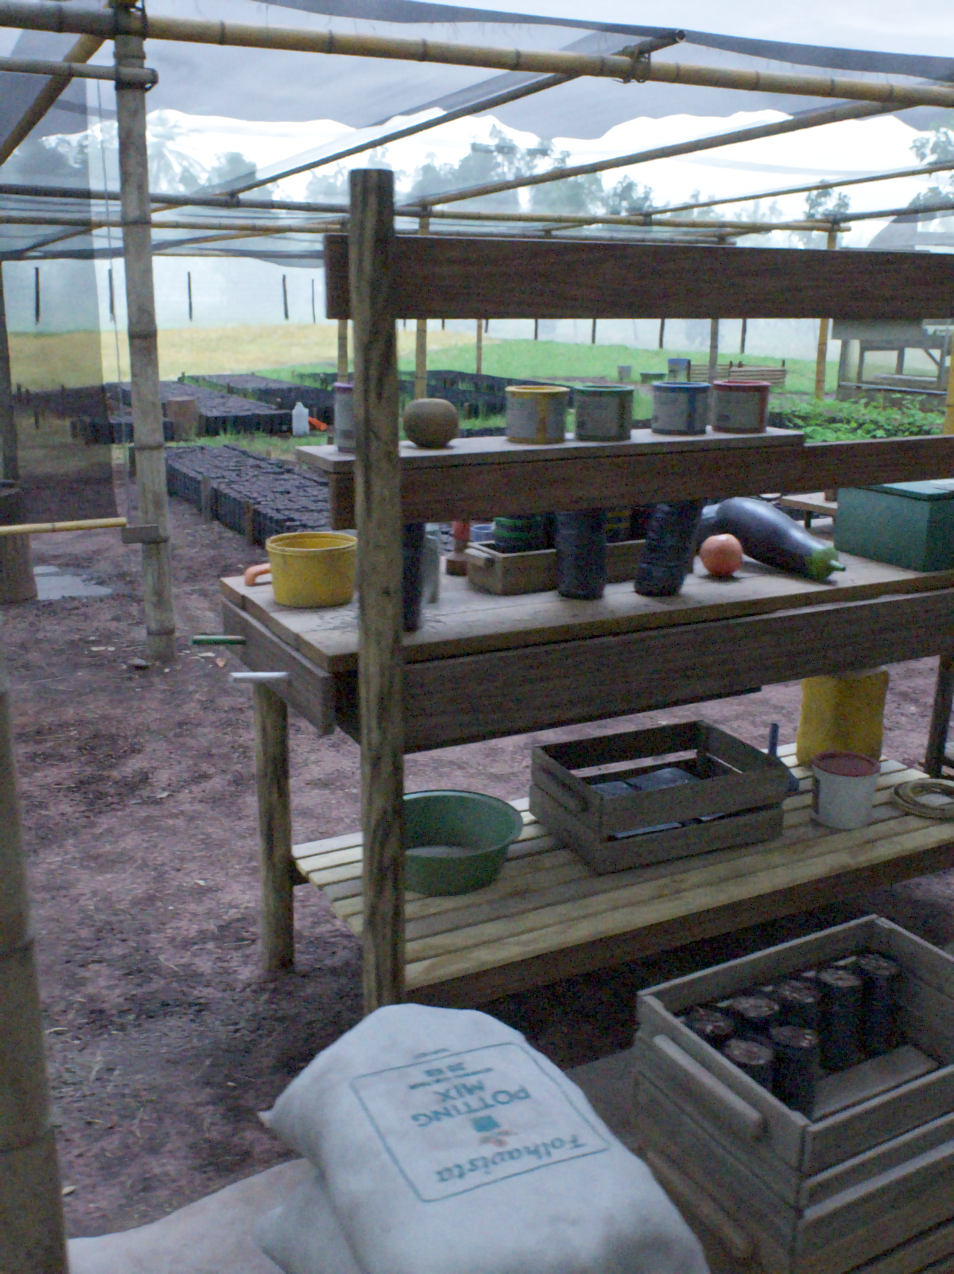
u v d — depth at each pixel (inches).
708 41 174.28
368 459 63.77
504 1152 49.51
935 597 88.59
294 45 158.36
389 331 62.19
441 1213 46.09
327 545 82.56
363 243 60.81
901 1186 58.62
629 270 70.73
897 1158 57.85
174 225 418.91
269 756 88.34
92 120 235.42
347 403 67.23
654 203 392.48
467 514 69.84
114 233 486.01
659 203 393.79
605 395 73.81
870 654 86.95
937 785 104.05
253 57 179.87
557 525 79.96
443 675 70.85
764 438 78.53
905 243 565.02
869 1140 56.32
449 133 255.98
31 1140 58.47
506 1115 51.98
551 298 68.83
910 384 562.92
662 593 81.89
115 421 414.28
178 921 100.42
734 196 392.56
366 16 151.83
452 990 76.45
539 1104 52.80
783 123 256.00
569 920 82.67
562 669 74.70
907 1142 57.93
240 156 279.42
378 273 61.19
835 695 105.13
